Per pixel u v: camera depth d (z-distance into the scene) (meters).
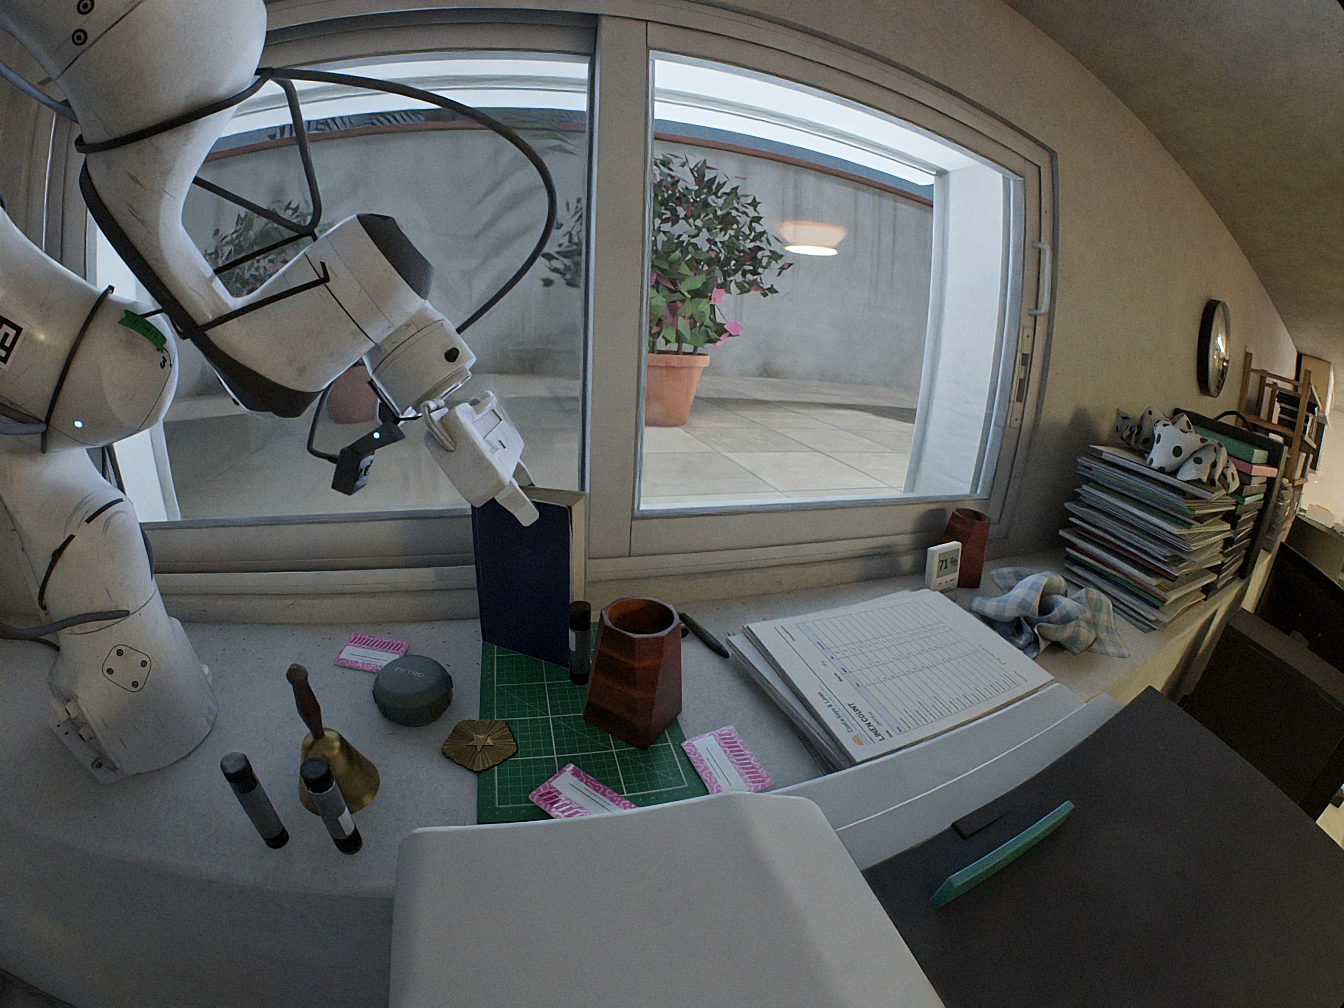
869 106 0.488
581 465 0.625
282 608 0.556
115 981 0.315
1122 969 0.067
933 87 0.478
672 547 0.647
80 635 0.269
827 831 0.161
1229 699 0.421
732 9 0.414
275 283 0.299
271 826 0.274
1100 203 0.571
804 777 0.377
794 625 0.531
